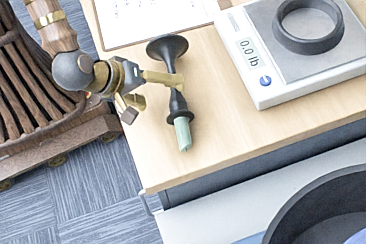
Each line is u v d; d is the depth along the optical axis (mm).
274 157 1162
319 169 1188
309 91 1131
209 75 1199
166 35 1147
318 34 1160
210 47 1239
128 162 2141
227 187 1205
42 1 895
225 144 1106
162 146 1119
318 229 1035
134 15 1308
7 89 1811
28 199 2103
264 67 1139
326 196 963
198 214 1163
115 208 2046
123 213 2032
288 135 1102
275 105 1142
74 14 2582
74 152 2190
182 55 1220
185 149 1091
